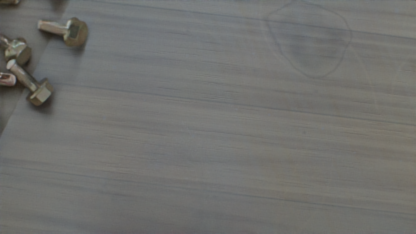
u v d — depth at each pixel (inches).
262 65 22.18
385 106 22.05
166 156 21.91
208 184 21.83
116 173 21.86
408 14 22.33
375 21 22.31
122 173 21.86
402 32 22.27
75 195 21.80
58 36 22.28
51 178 21.85
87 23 22.31
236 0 22.38
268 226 21.70
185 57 22.20
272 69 22.16
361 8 22.35
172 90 22.11
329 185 21.82
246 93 22.09
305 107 22.05
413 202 21.76
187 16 22.33
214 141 21.95
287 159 21.90
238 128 21.99
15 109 22.06
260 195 21.79
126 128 22.00
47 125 22.01
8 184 21.83
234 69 22.17
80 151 21.93
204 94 22.09
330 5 22.36
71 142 21.96
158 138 21.96
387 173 21.85
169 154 21.92
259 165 21.88
